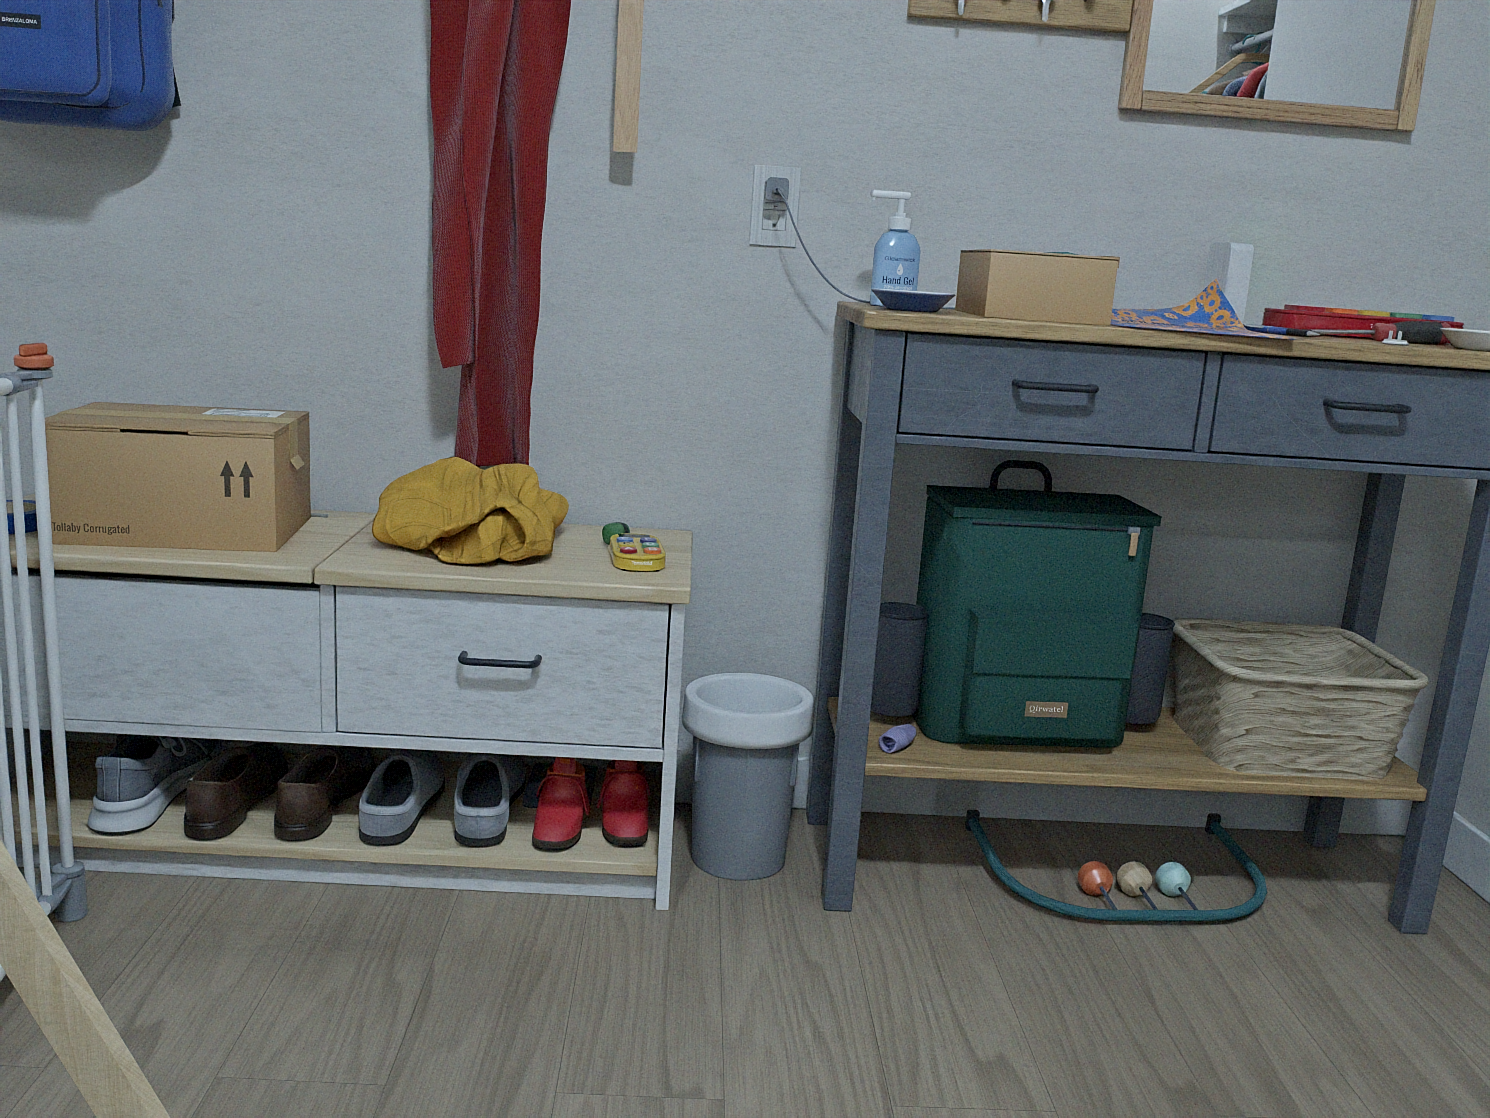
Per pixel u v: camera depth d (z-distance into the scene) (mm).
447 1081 1363
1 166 1846
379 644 1654
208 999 1478
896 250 1743
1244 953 1731
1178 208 1900
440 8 1745
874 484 1635
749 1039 1473
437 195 1796
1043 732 1781
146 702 1666
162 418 1701
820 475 1984
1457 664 1714
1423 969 1715
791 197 1879
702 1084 1387
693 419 1958
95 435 1619
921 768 1741
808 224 1893
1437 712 1753
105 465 1629
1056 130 1869
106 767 1712
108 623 1639
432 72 1777
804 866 1906
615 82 1840
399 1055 1401
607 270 1902
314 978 1536
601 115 1850
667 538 1910
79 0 1599
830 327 1930
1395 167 1892
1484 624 1700
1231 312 1793
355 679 1665
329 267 1892
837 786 1733
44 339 1906
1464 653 1709
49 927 826
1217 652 2001
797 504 1994
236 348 1917
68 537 1646
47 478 1501
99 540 1651
